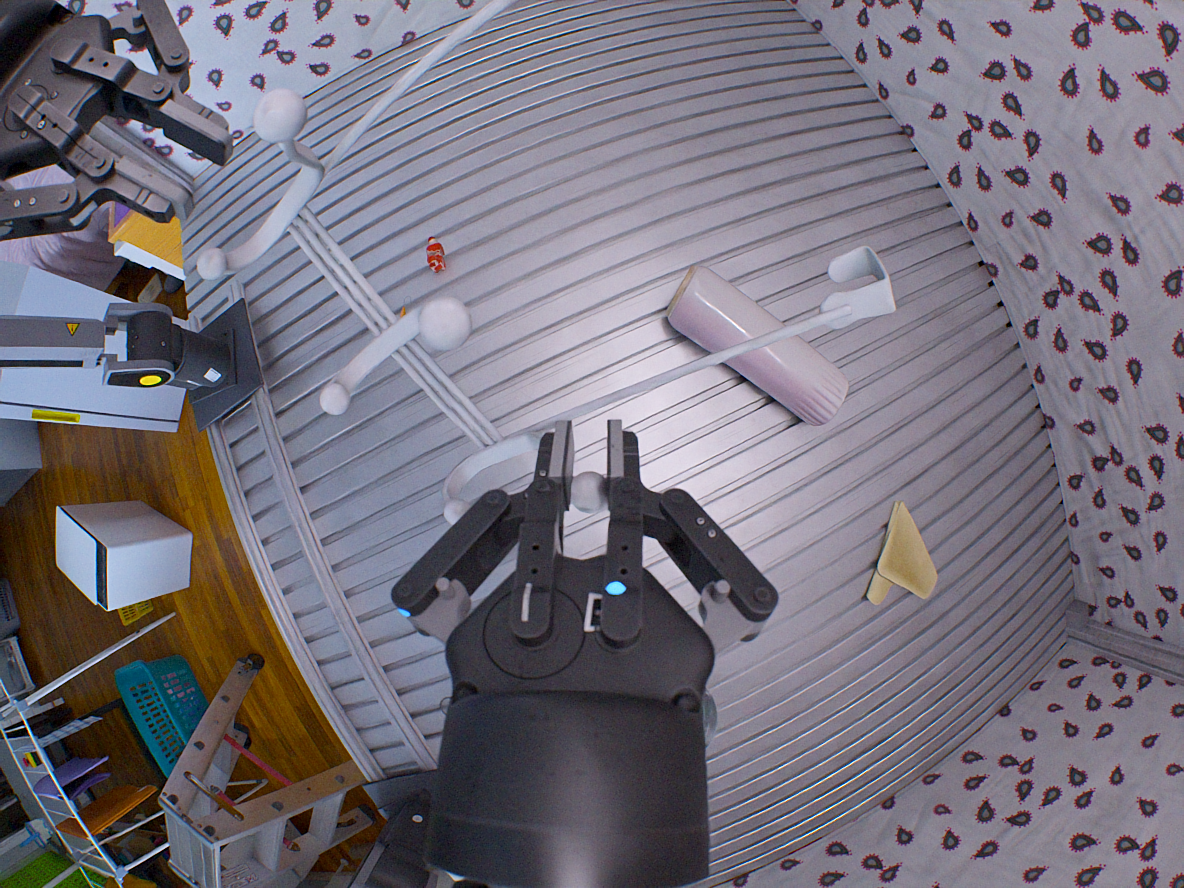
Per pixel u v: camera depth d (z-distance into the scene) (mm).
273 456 477
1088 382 370
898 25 368
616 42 510
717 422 498
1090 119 201
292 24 376
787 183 508
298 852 925
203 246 510
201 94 385
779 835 462
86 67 58
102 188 87
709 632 131
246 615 1355
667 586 492
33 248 872
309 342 498
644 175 507
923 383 485
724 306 420
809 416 441
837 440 483
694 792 83
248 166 514
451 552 150
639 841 68
